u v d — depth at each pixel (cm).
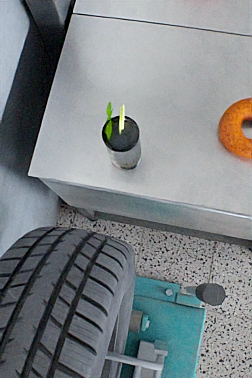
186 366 95.3
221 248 163.8
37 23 107.2
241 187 91.8
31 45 112.3
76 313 45.3
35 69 118.6
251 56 98.9
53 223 167.5
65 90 101.2
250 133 94.5
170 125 96.7
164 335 97.4
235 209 90.9
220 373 153.2
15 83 107.1
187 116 96.8
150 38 102.5
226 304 158.8
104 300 47.4
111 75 101.0
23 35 106.0
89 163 96.3
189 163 94.2
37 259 51.3
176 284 161.0
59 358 41.3
